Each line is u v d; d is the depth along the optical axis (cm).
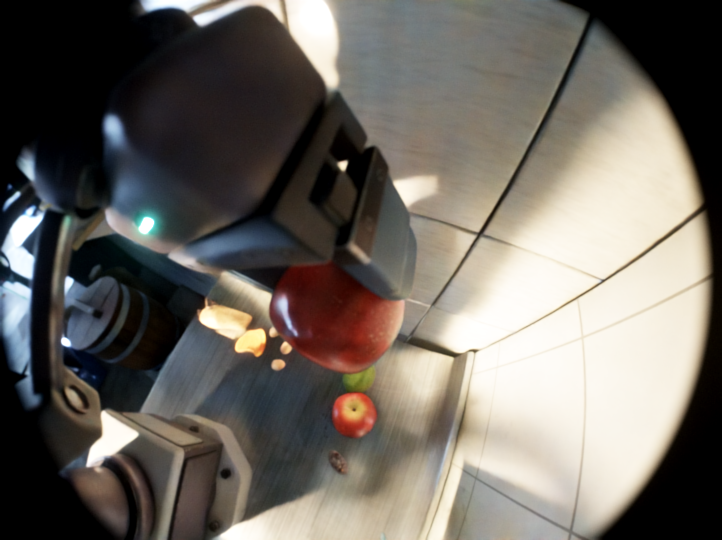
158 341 84.1
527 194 12.3
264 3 7.7
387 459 33.2
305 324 9.7
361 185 6.3
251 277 12.4
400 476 31.5
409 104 10.9
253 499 29.1
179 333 100.1
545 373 17.5
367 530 26.7
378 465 32.7
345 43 9.0
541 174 10.9
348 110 6.1
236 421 36.4
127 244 105.3
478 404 27.9
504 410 21.6
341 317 9.6
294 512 28.3
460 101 9.7
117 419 20.9
